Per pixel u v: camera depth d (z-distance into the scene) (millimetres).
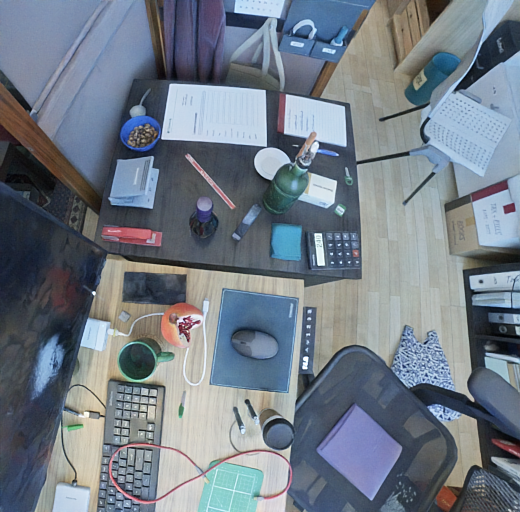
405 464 722
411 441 735
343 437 734
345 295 1385
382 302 1376
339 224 699
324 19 752
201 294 658
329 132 754
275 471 564
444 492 1123
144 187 631
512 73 1253
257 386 607
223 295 655
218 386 610
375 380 773
